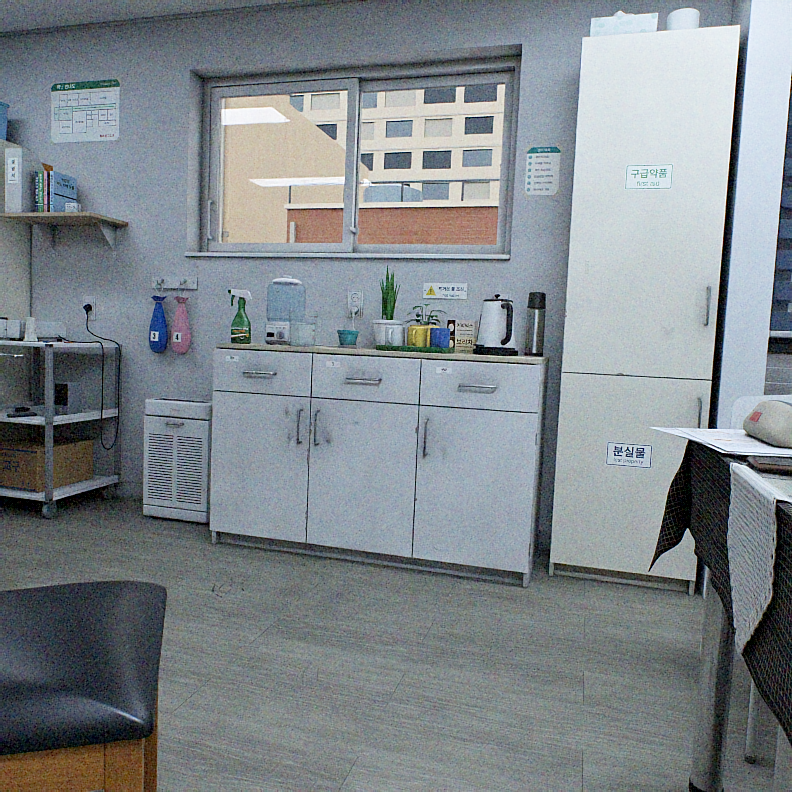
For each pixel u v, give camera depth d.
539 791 1.321
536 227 2.816
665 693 1.719
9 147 3.364
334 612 2.133
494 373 2.384
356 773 1.351
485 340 2.581
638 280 2.381
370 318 3.044
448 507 2.463
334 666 1.785
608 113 2.373
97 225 3.401
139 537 2.810
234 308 3.231
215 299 3.257
